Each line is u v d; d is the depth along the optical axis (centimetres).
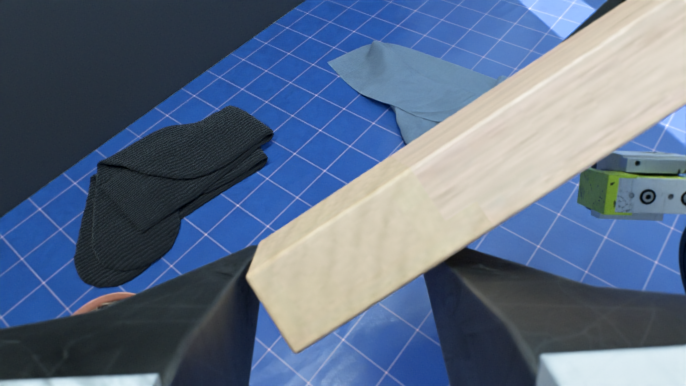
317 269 7.8
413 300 39.5
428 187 7.7
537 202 44.5
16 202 49.4
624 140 7.5
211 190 48.0
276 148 51.6
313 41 63.3
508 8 64.2
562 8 63.2
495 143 7.6
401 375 35.9
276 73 59.7
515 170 7.6
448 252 7.6
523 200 7.6
